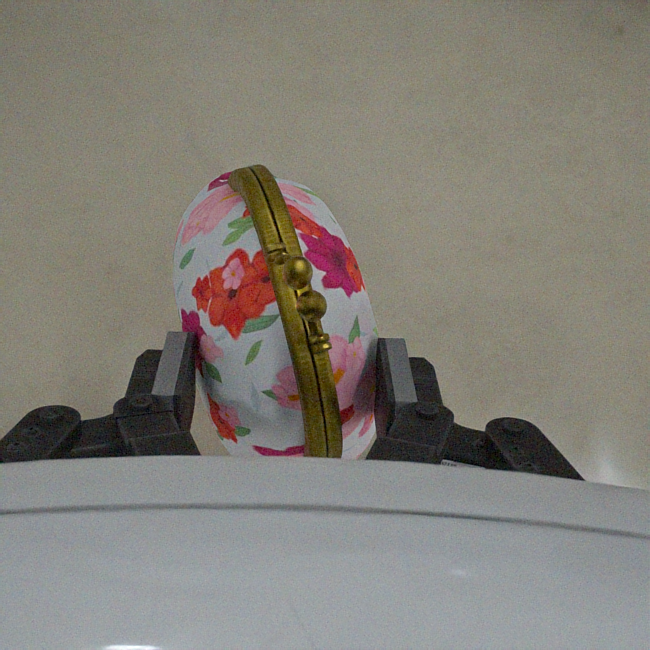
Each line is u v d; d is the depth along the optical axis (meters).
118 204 0.399
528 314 0.400
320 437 0.255
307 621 0.064
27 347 0.383
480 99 0.421
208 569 0.066
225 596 0.065
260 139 0.410
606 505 0.074
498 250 0.405
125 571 0.065
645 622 0.066
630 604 0.066
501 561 0.067
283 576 0.065
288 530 0.068
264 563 0.066
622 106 0.425
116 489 0.072
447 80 0.422
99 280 0.391
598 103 0.425
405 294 0.398
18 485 0.073
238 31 0.421
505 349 0.396
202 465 0.075
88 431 0.233
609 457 0.388
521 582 0.066
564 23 0.433
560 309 0.401
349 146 0.412
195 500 0.071
